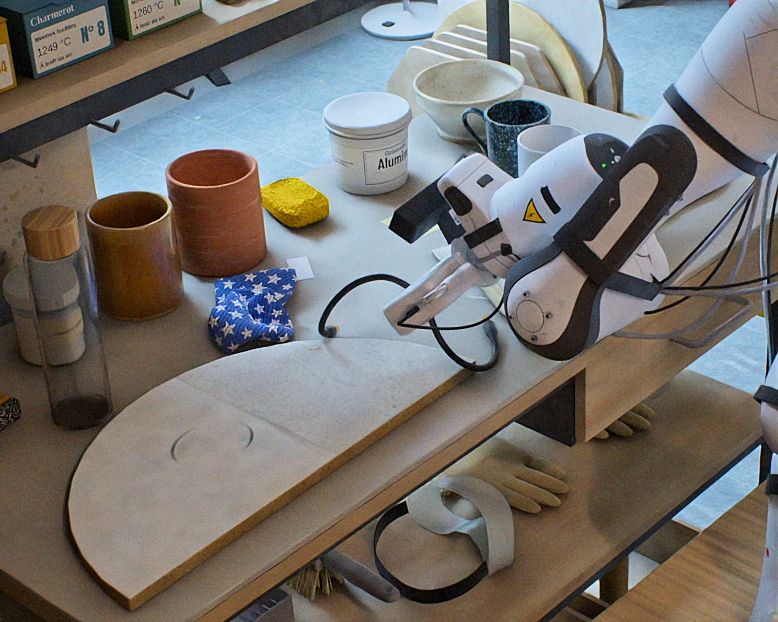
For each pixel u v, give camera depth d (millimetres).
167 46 1828
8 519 1684
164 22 1872
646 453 2287
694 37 4717
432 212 1732
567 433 2003
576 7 3866
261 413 1791
